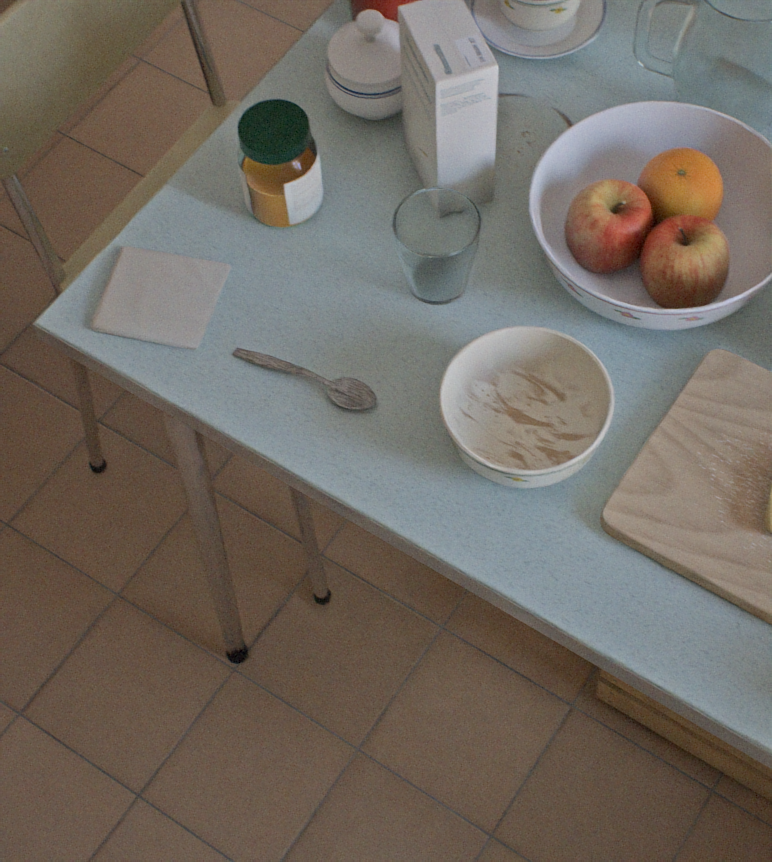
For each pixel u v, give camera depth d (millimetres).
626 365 1299
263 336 1327
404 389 1294
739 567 1179
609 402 1204
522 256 1363
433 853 1871
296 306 1343
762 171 1338
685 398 1261
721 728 1136
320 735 1953
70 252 2377
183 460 1557
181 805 1913
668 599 1185
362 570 2073
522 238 1374
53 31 1578
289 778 1926
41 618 2052
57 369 2263
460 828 1886
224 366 1312
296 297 1348
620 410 1276
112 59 1689
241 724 1965
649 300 1324
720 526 1198
